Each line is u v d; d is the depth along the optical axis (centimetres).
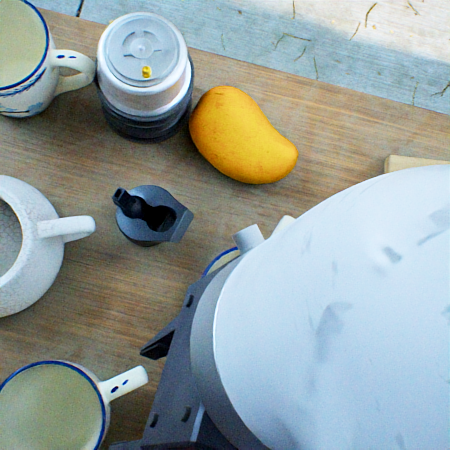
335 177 68.4
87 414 61.6
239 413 20.3
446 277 14.5
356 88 156.4
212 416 21.9
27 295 59.1
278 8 158.8
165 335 36.2
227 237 66.5
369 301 14.9
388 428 14.9
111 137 67.6
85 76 61.1
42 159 66.7
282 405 18.1
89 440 59.5
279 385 17.8
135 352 63.8
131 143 67.6
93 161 67.0
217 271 28.4
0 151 66.5
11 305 58.9
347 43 158.3
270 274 17.9
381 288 14.8
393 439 14.9
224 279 22.1
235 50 156.1
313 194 67.9
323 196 67.9
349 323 15.2
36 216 58.3
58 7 155.2
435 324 14.3
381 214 15.4
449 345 14.3
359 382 15.2
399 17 160.5
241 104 62.9
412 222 15.0
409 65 158.4
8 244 64.2
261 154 62.9
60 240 61.2
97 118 67.8
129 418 62.7
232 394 20.2
